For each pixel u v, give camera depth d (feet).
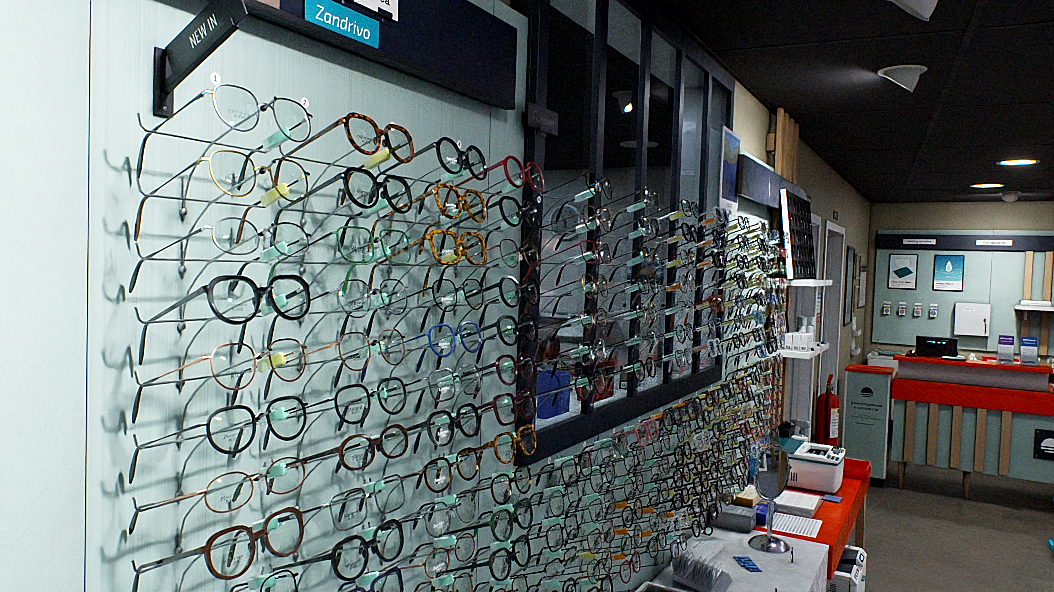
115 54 2.491
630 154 16.821
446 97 4.103
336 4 3.200
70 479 2.391
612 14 6.596
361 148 2.871
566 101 11.577
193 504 2.837
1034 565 14.694
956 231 24.796
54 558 2.325
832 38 8.033
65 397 2.352
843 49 8.414
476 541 4.595
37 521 2.239
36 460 2.225
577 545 5.890
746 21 7.579
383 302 3.056
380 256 3.298
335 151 3.392
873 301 26.155
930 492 19.430
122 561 2.601
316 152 3.292
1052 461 17.776
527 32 4.827
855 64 8.999
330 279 3.405
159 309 2.675
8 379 2.095
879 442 19.636
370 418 3.689
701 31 7.946
